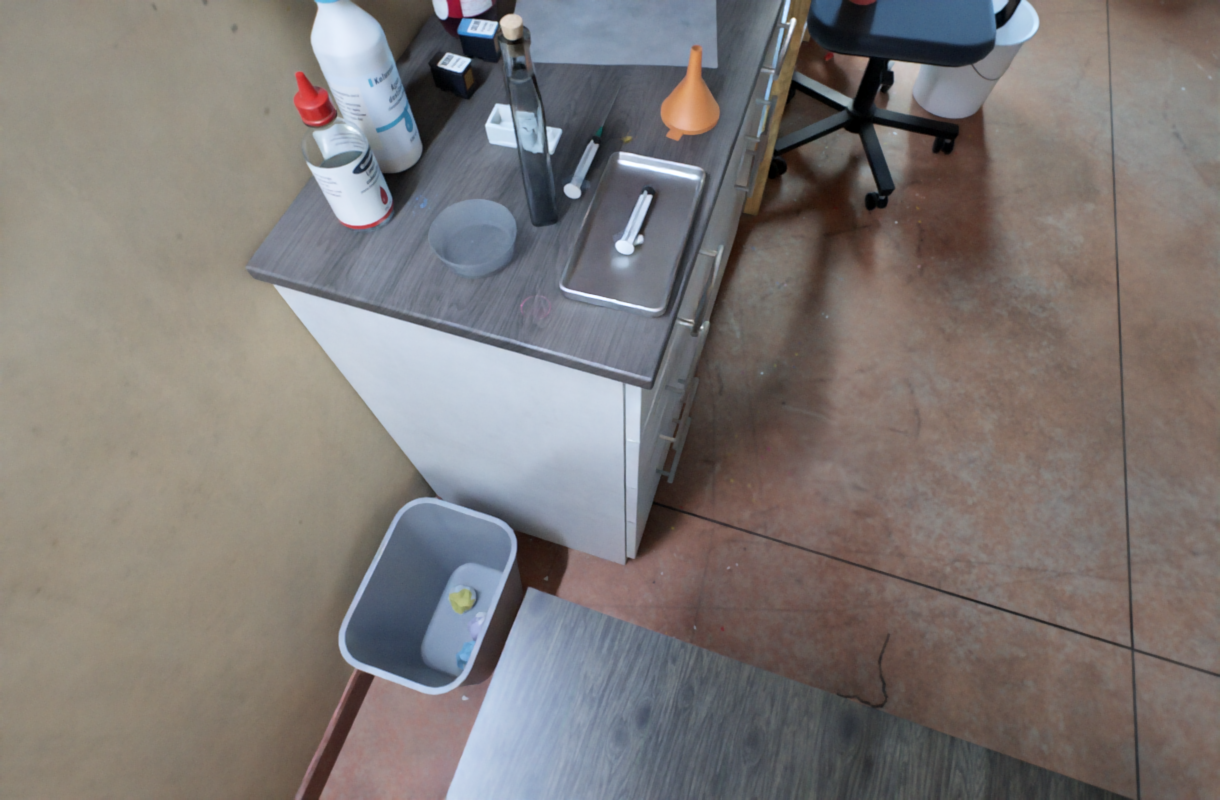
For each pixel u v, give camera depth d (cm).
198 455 69.2
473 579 136.1
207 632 78.2
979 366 161.0
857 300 170.0
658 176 73.4
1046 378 159.5
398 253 68.5
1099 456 150.1
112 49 49.6
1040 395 157.3
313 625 101.8
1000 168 192.3
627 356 62.9
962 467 148.7
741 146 108.3
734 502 144.5
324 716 113.8
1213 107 204.9
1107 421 154.2
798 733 59.1
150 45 52.4
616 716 59.6
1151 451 150.7
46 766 61.2
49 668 58.7
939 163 193.1
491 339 64.3
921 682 127.8
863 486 146.4
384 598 111.3
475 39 79.9
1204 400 157.0
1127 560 139.1
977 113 203.2
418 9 85.2
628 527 112.9
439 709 125.1
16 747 57.7
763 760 58.1
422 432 102.1
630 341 63.6
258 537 82.7
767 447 150.7
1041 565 138.5
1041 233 180.8
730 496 145.2
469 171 74.1
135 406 60.1
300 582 94.9
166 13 52.9
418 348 75.2
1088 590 136.1
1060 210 184.8
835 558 139.1
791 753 58.3
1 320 47.3
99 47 48.7
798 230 180.9
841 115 185.5
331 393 89.6
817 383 158.6
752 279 173.0
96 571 60.8
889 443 151.3
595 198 70.2
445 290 66.4
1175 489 146.5
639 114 78.6
